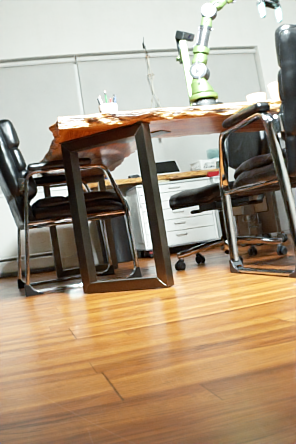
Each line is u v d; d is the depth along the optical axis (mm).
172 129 2468
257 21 5570
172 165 5158
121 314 1635
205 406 697
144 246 4630
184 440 589
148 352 1069
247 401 691
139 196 4564
